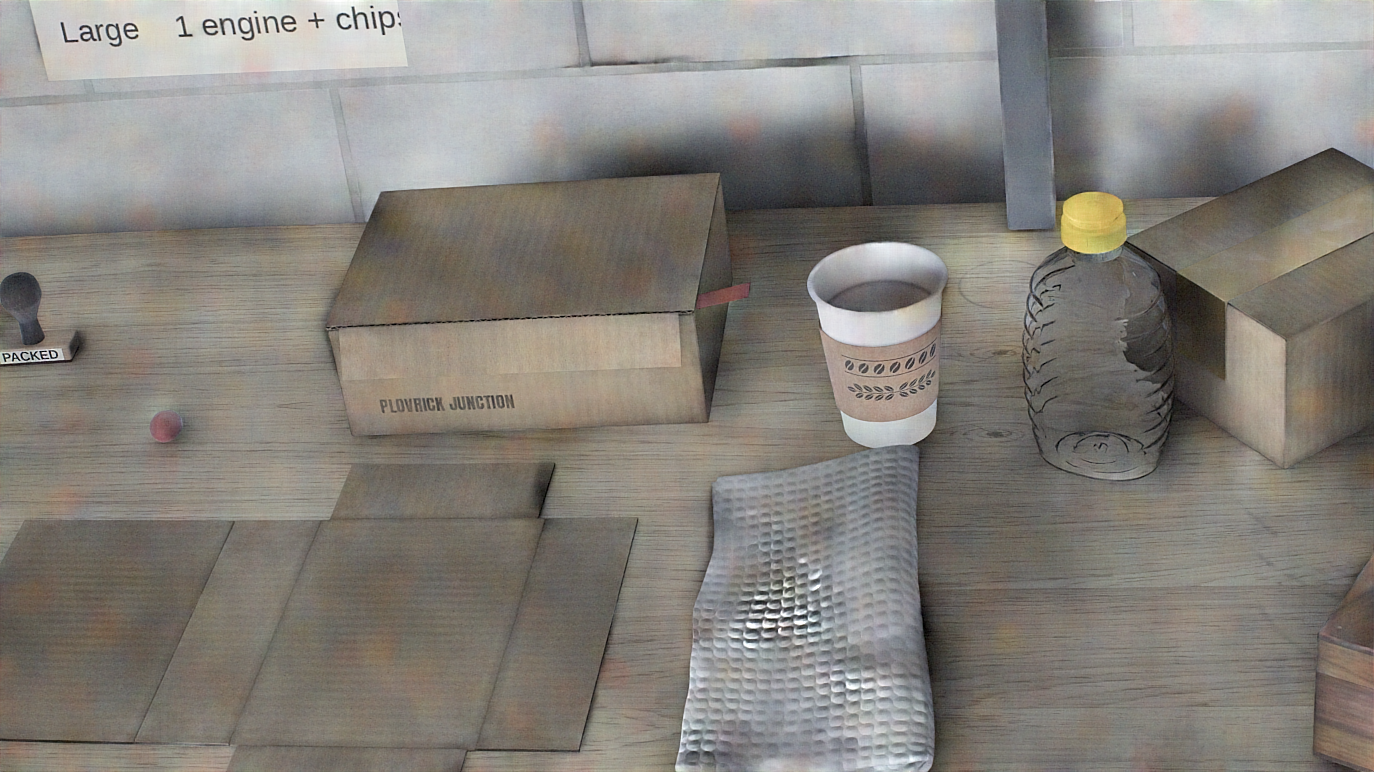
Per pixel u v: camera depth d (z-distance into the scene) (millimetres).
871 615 1465
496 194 1806
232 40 1925
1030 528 1560
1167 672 1432
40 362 1862
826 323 1608
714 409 1710
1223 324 1575
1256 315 1548
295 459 1717
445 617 1547
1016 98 1798
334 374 1802
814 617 1493
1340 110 1832
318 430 1744
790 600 1516
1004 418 1662
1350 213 1635
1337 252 1598
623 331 1652
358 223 1985
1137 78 1842
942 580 1527
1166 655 1445
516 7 1879
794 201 1941
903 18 1841
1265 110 1841
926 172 1911
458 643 1525
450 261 1734
